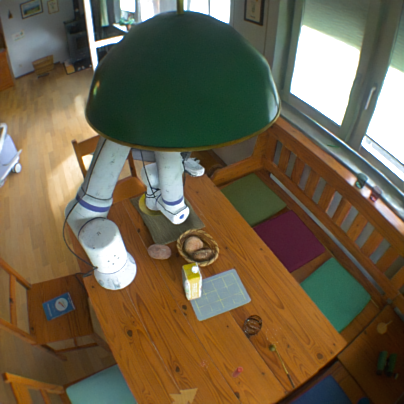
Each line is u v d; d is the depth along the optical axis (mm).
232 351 992
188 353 988
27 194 2601
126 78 410
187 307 1128
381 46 1038
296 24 1460
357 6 1043
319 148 1589
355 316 1310
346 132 1496
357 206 1395
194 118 411
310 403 1000
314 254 1600
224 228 1415
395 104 1127
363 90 1293
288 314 1092
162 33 401
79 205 1091
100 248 991
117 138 444
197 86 397
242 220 1450
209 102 406
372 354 1148
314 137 1633
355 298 1366
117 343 1004
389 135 1237
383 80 1124
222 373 929
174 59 396
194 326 1069
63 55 5401
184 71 396
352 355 1166
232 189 1972
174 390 879
